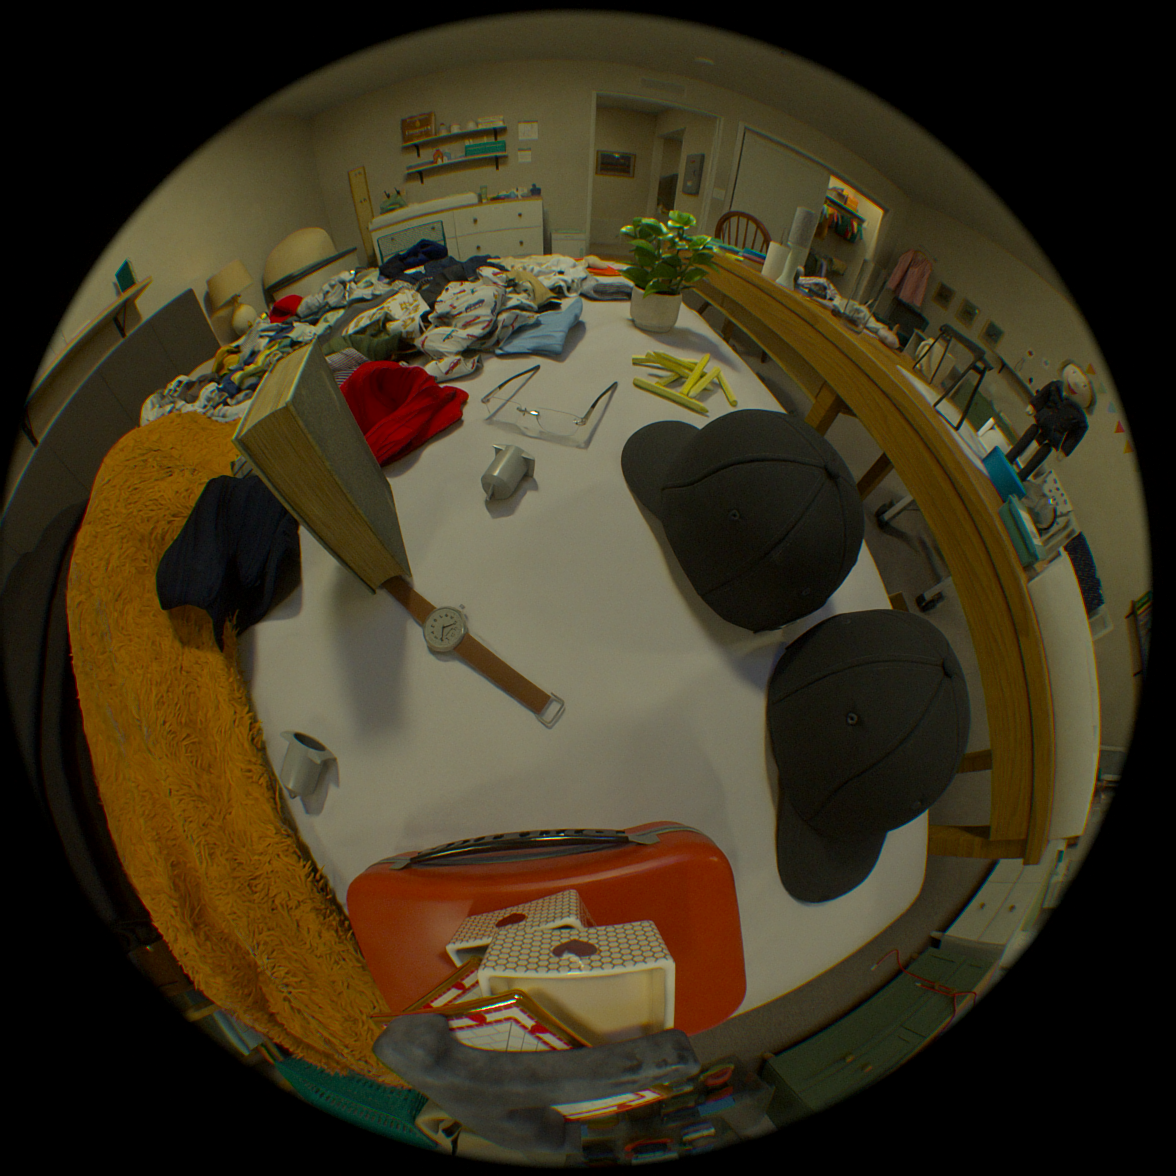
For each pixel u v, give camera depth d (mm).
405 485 346
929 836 215
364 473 238
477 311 417
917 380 311
